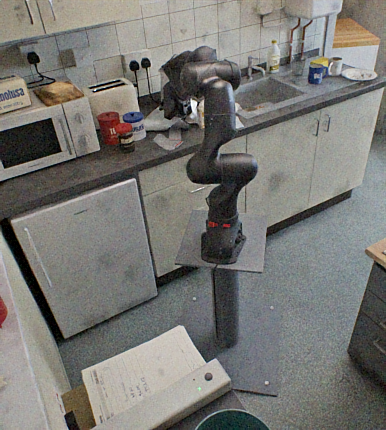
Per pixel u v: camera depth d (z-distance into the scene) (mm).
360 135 2512
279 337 2060
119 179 1795
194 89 1373
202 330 2122
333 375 1895
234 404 855
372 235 2628
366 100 2362
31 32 1538
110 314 2173
